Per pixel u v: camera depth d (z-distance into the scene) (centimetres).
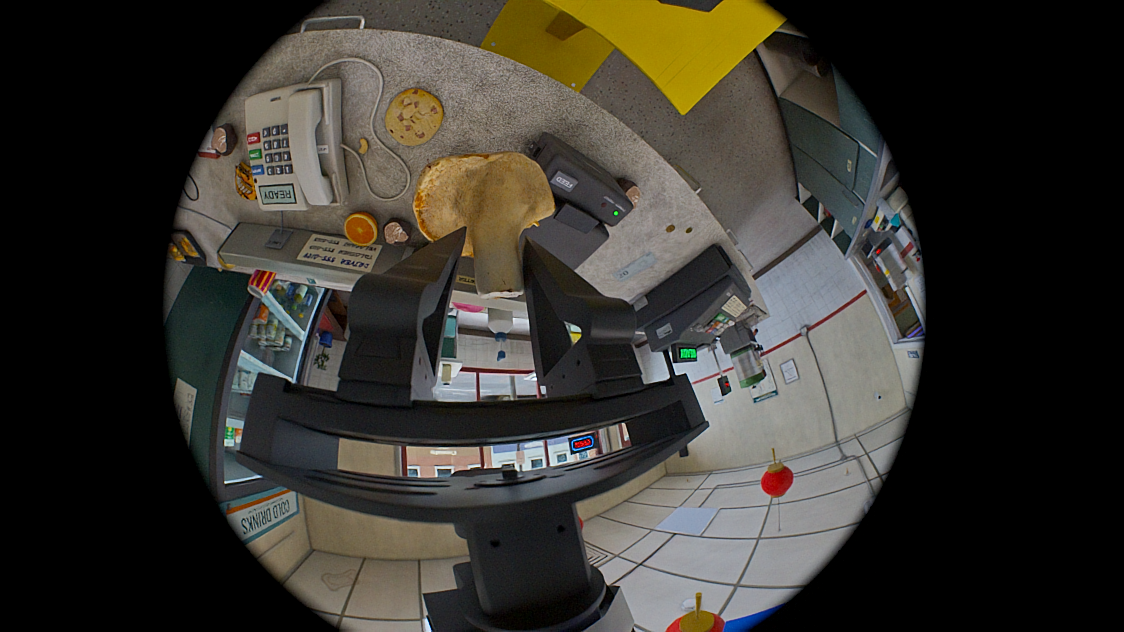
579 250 32.4
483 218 9.8
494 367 276.9
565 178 22.1
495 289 10.1
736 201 133.2
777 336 204.7
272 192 14.7
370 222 30.5
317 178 17.1
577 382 6.7
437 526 140.0
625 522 181.3
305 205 20.0
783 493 62.9
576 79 66.7
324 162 17.6
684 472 282.0
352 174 23.9
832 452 74.2
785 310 196.9
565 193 24.5
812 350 150.1
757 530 66.3
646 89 69.2
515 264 10.5
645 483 281.8
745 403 229.8
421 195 8.6
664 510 181.0
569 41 48.7
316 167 15.8
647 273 62.3
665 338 65.2
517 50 51.8
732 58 11.1
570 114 23.7
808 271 163.4
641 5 8.1
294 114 8.1
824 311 139.5
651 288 70.5
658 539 124.7
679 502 186.8
